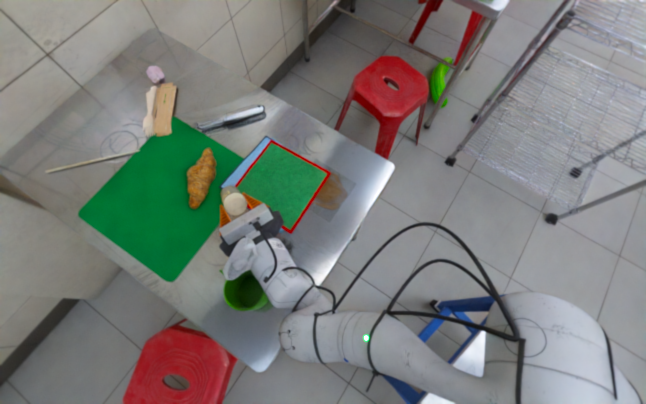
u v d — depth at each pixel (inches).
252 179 31.31
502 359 10.34
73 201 30.75
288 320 18.36
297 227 30.05
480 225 61.03
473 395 10.56
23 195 37.20
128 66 36.63
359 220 30.35
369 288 56.68
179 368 36.33
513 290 56.81
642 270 58.28
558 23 34.22
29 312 47.50
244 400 50.44
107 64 37.19
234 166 32.08
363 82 50.85
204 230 29.71
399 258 58.64
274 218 23.78
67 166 31.74
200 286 28.06
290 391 50.93
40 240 39.72
